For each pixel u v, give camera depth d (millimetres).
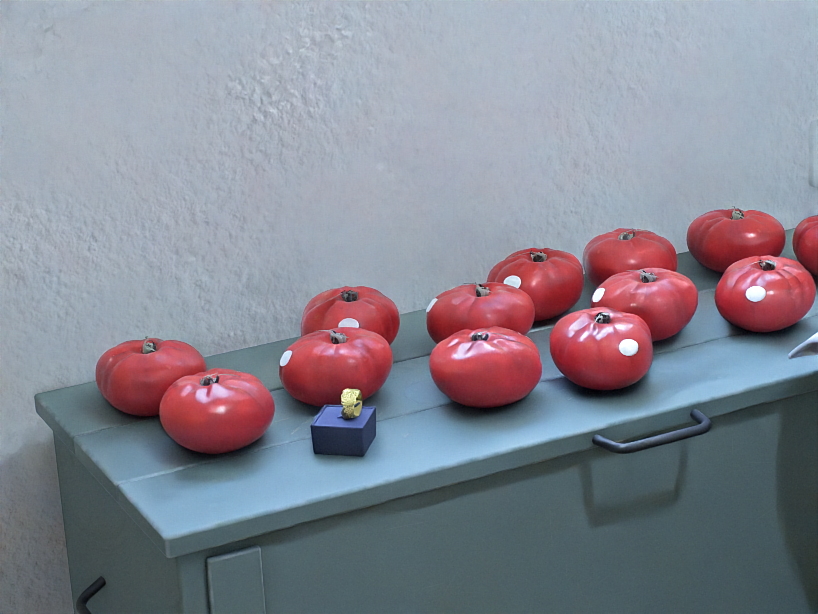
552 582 1921
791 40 2387
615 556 1947
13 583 2134
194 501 1766
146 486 1800
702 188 2391
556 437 1861
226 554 1742
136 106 2043
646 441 1861
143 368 1909
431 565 1851
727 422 1963
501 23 2205
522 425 1889
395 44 2154
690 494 1968
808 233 2200
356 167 2176
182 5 2034
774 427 1993
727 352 2038
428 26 2166
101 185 2051
